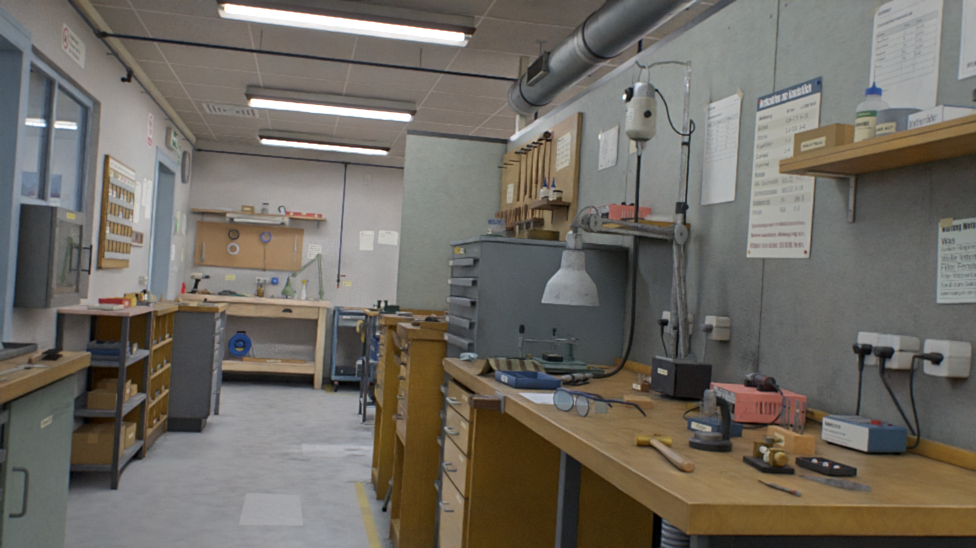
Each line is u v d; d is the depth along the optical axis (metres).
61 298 4.110
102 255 5.410
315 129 8.366
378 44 5.180
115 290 6.001
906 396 1.719
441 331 3.743
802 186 2.122
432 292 5.248
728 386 1.999
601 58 3.813
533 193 4.550
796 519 1.164
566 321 3.188
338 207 9.777
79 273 4.425
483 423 2.631
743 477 1.315
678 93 2.886
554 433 1.729
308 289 9.709
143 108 6.571
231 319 9.544
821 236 2.036
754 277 2.325
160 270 8.268
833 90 2.027
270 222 9.447
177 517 4.212
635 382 2.407
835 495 1.230
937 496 1.266
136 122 6.342
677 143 2.868
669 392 2.232
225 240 9.511
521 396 2.122
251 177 9.590
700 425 1.719
